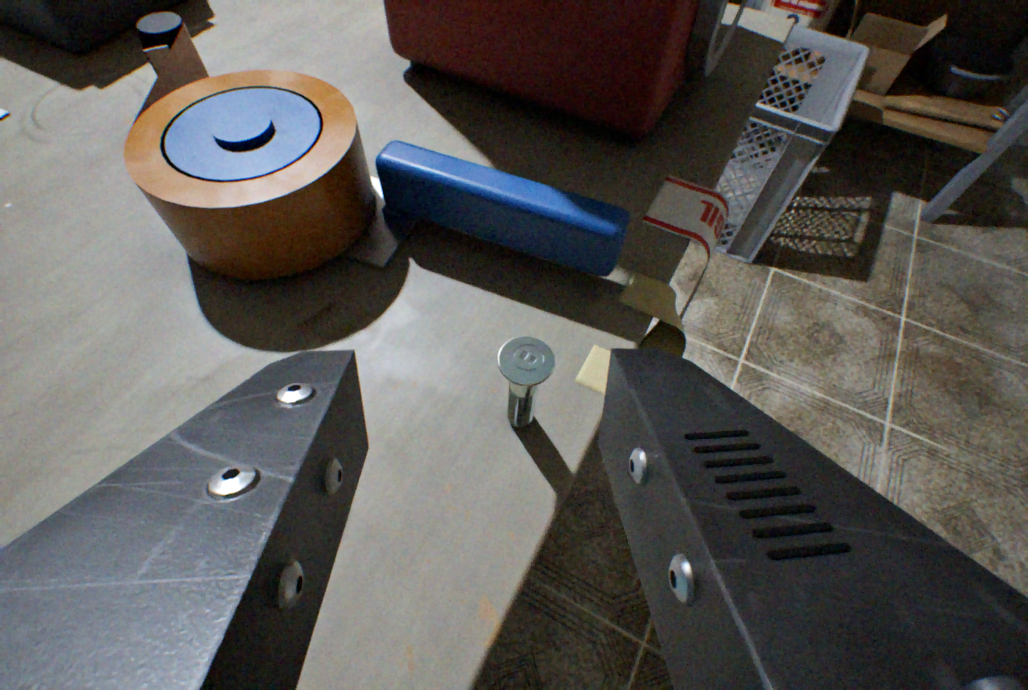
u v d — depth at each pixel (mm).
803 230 1435
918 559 60
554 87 317
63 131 325
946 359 1217
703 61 310
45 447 215
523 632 885
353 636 182
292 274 260
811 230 1436
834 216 1469
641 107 301
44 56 369
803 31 1237
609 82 298
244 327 250
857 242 1416
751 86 377
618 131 321
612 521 990
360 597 188
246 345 245
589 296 267
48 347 241
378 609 186
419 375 239
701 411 85
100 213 288
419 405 231
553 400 234
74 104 340
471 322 256
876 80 1357
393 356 244
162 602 53
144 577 55
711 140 341
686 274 1334
